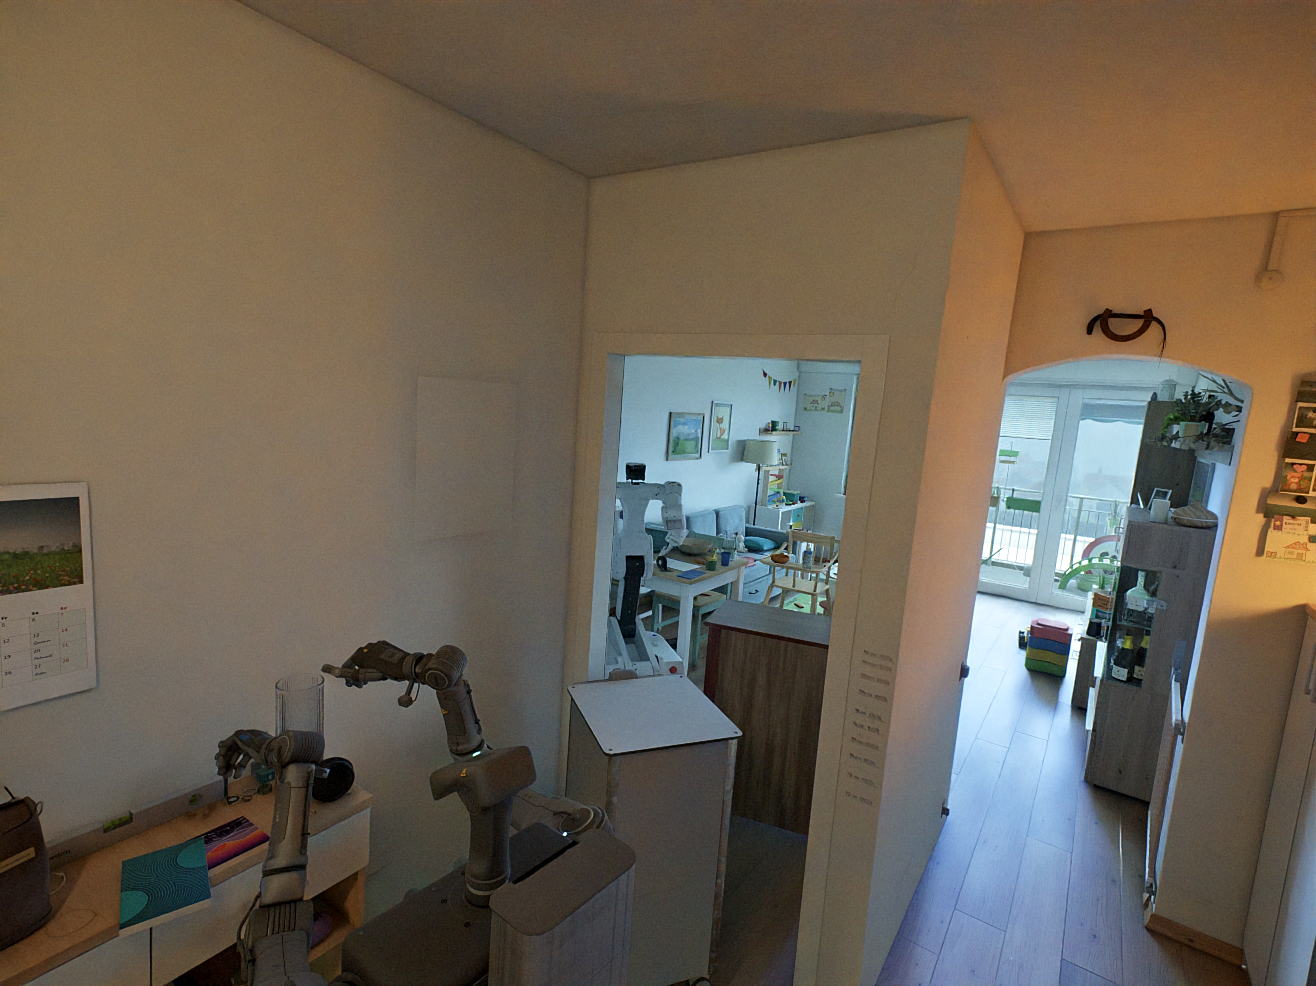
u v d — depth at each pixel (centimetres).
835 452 814.8
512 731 242.6
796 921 247.1
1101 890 278.3
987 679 493.1
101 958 120.8
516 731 244.4
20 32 118.0
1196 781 249.0
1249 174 195.3
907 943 241.5
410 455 191.1
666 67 154.0
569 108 179.8
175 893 126.7
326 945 160.8
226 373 149.8
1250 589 236.3
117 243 131.7
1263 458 231.7
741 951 231.9
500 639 231.0
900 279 180.7
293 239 157.5
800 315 197.0
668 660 382.7
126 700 143.5
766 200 200.1
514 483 226.0
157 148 134.9
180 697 151.7
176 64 135.7
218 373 148.6
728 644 288.9
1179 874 254.3
